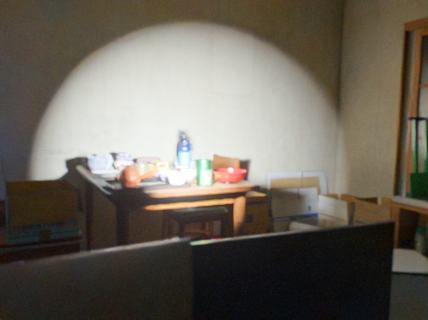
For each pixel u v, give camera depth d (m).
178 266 0.859
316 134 3.608
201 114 3.025
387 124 3.208
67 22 2.504
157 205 1.688
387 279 1.603
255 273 1.328
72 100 2.566
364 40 3.404
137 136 2.800
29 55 2.419
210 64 3.019
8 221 1.651
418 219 2.772
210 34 2.993
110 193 1.535
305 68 3.469
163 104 2.869
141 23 2.732
